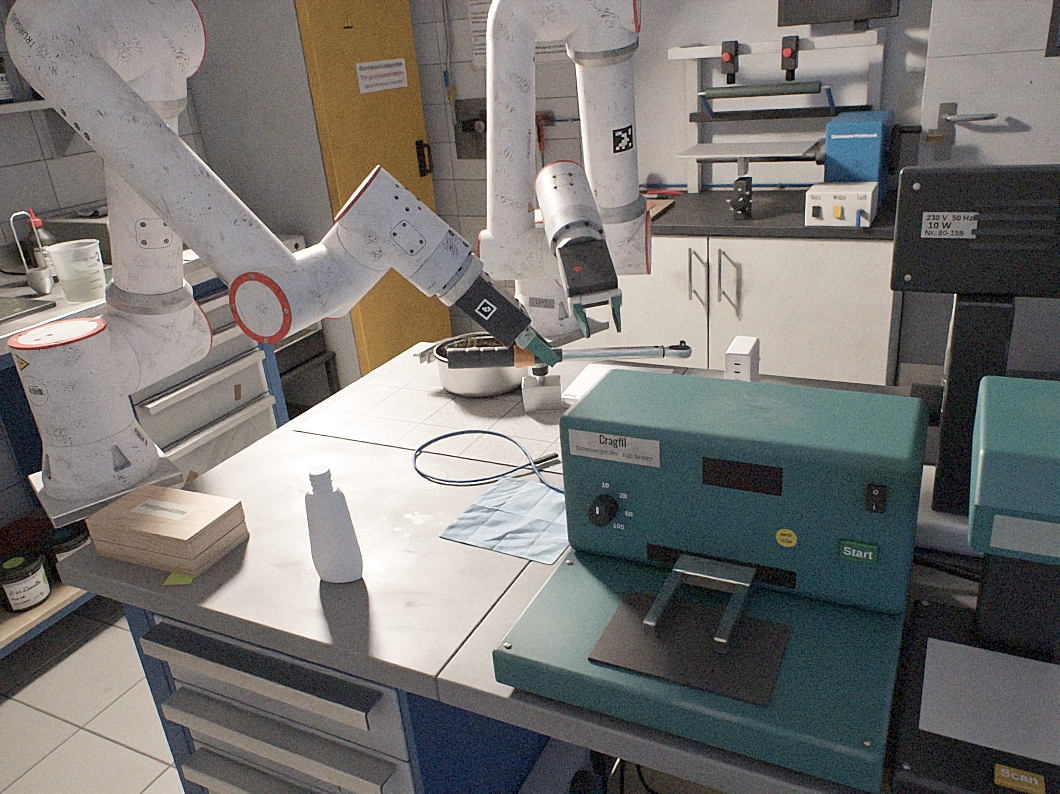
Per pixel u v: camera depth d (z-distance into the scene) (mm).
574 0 1258
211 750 1117
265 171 3069
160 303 1172
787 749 630
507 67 1292
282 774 1063
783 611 751
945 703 655
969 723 635
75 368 1080
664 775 1515
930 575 852
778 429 738
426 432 1264
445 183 3643
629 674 694
